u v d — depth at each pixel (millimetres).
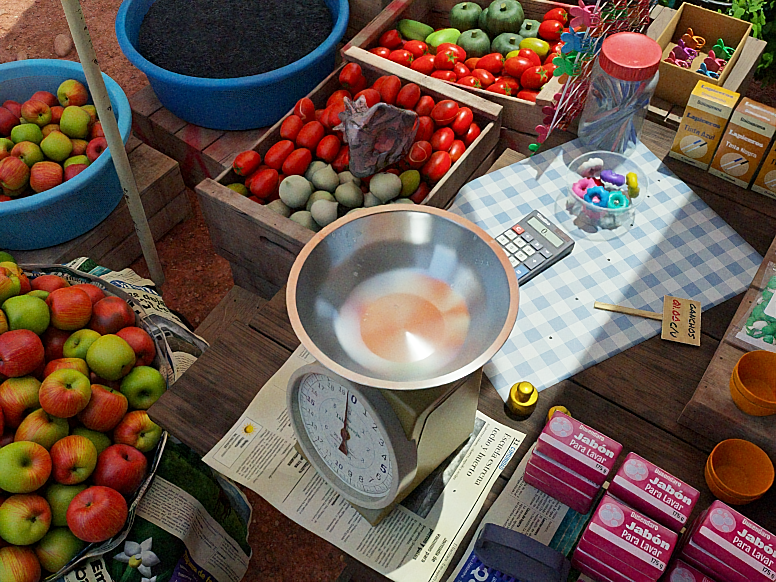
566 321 1311
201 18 2282
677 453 1171
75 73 2139
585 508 1094
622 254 1396
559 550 1085
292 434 1190
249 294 1924
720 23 1699
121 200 2137
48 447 1240
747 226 1436
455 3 2418
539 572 1030
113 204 2085
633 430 1193
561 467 1062
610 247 1406
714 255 1395
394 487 998
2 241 1986
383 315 997
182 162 2376
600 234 1424
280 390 1235
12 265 1430
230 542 1388
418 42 2198
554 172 1518
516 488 1138
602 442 1057
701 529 981
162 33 2290
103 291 1506
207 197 1805
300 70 2138
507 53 2152
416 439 1004
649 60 1393
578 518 1112
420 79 2029
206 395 1231
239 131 2297
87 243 2079
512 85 2035
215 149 2252
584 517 1113
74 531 1181
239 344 1287
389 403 983
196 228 2374
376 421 967
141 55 2347
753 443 1129
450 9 2443
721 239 1416
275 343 1288
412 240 1020
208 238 2350
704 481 1145
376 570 1070
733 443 1117
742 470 1133
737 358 1180
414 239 1019
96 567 1208
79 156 2021
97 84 1748
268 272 1893
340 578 1554
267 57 2233
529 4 2280
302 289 946
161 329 1455
